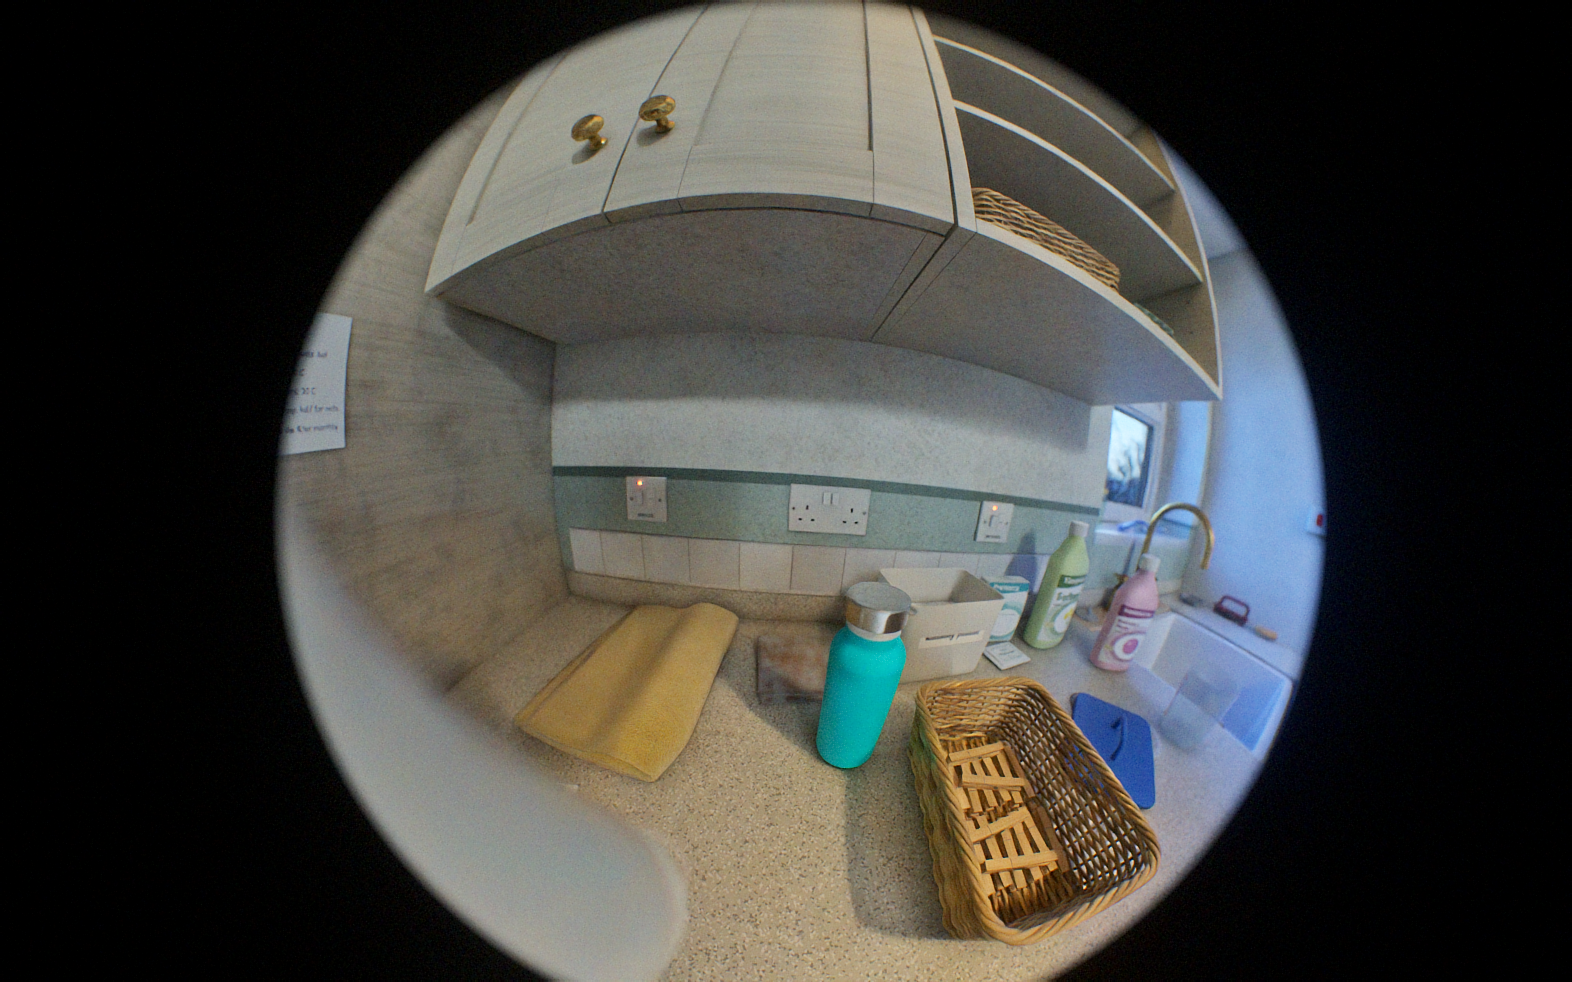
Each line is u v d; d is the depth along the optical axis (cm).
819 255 22.5
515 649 33.5
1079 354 28.8
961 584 49.0
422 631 19.5
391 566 16.0
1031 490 52.4
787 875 14.2
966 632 37.7
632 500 49.9
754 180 13.9
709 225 17.8
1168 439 66.6
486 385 28.9
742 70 9.4
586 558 52.7
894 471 50.9
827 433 49.1
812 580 54.8
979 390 47.4
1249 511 33.9
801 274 26.3
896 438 49.5
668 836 16.1
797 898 12.2
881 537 53.8
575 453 48.1
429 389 19.2
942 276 22.7
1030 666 40.5
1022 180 17.9
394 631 15.2
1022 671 39.6
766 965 6.6
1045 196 18.7
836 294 30.2
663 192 13.7
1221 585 43.8
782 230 18.9
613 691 30.3
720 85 10.2
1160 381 24.1
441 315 17.3
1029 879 9.8
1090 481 52.2
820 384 47.0
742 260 23.7
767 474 50.5
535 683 28.9
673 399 46.8
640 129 11.1
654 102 8.3
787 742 29.0
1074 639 46.5
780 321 39.5
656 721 25.3
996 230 14.9
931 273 22.6
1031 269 17.1
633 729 23.3
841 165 13.6
